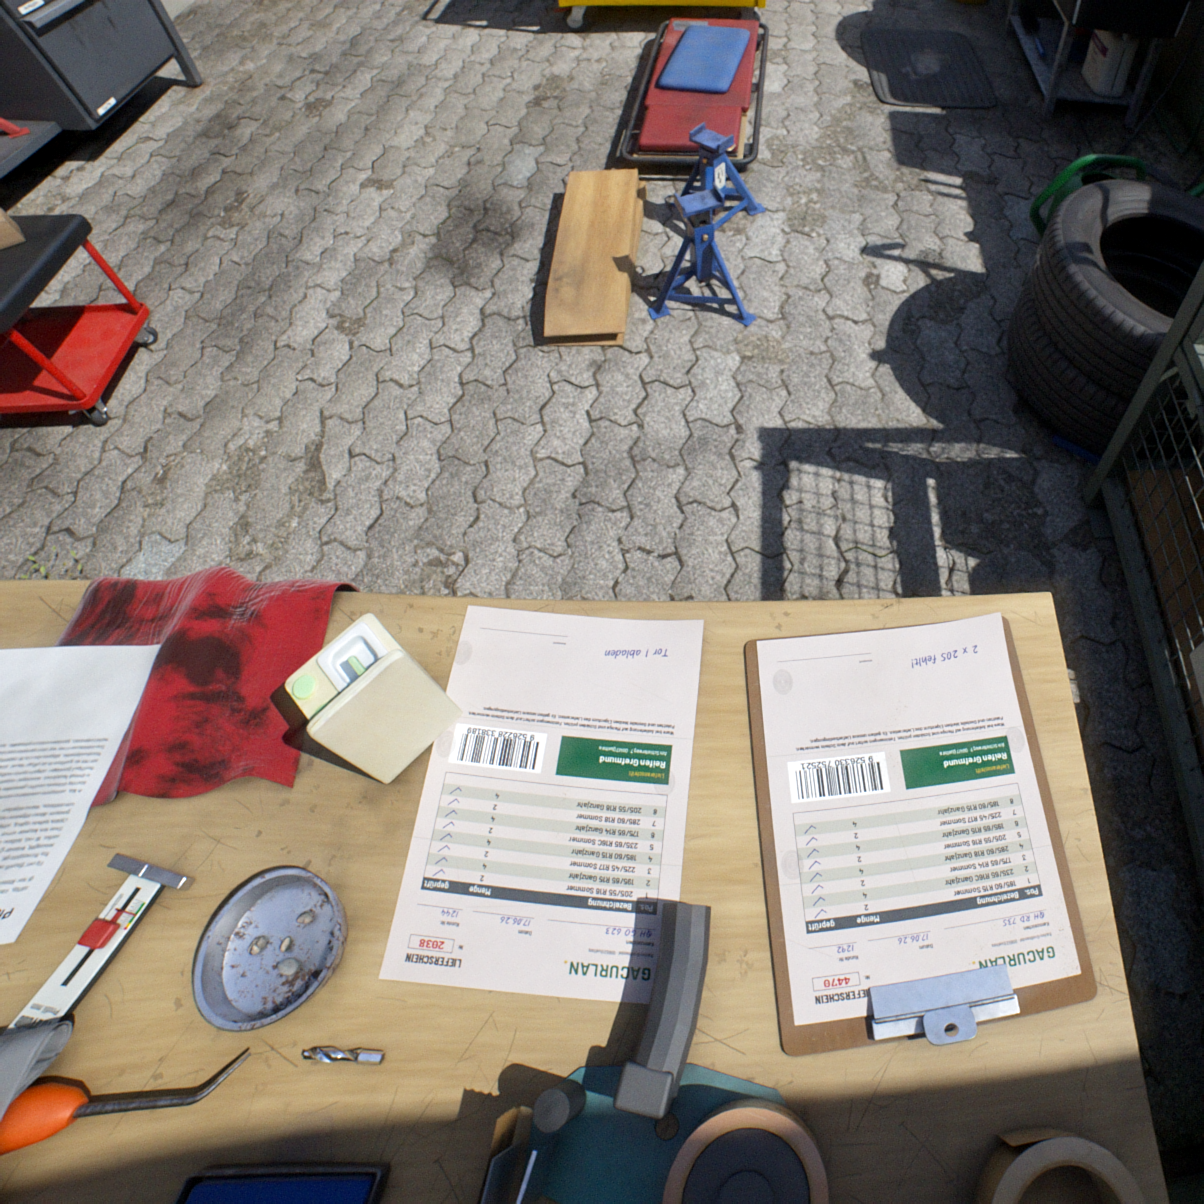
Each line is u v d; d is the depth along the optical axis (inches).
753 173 97.63
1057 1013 19.78
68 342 65.52
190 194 86.09
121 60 86.82
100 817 19.54
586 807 22.14
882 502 69.80
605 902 20.48
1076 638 63.39
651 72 111.22
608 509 66.31
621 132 100.86
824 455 72.23
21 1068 15.59
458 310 78.53
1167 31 100.16
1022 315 75.41
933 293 87.26
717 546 65.29
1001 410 77.79
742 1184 15.00
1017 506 70.98
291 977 17.67
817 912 20.99
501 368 74.35
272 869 19.43
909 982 19.91
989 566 66.82
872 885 21.65
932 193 98.86
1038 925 21.27
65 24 79.18
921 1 135.52
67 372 63.32
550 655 25.04
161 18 92.94
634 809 22.33
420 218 86.83
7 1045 15.82
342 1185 15.32
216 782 20.42
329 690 19.74
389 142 95.76
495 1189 15.33
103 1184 15.41
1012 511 70.60
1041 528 69.76
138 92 99.41
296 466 64.42
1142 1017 45.39
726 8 126.57
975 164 103.97
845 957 20.26
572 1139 16.61
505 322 78.14
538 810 21.85
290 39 112.01
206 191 86.59
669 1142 16.83
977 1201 16.37
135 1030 16.88
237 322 74.00
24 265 55.47
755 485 69.41
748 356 78.73
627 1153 16.58
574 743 23.33
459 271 82.02
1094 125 114.43
